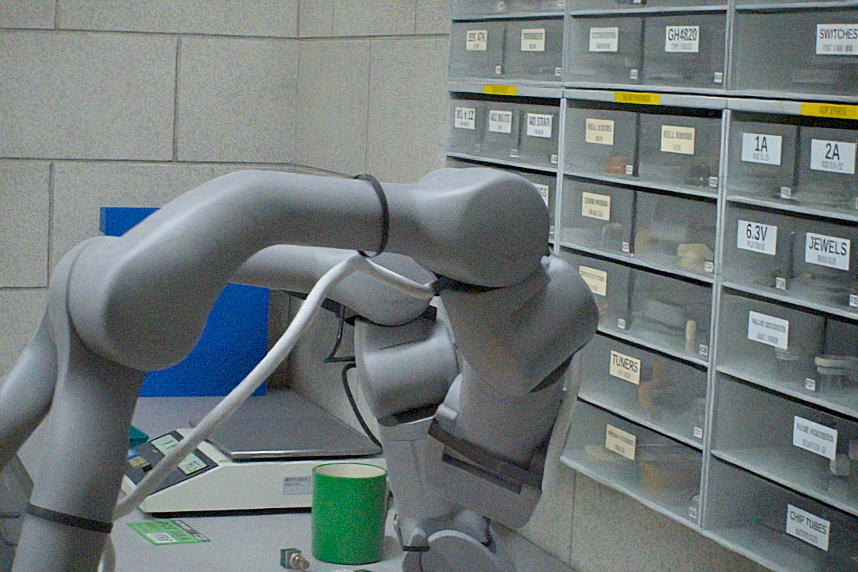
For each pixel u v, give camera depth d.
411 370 1.428
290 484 2.210
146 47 3.029
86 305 0.975
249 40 3.083
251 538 2.095
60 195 3.012
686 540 1.782
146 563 1.964
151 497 2.152
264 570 1.962
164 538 2.068
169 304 0.978
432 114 2.478
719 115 1.712
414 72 2.548
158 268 0.974
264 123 3.108
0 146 2.971
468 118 1.921
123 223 2.921
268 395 3.033
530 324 1.119
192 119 3.068
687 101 1.457
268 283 1.422
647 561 1.862
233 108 3.088
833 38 1.253
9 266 2.998
